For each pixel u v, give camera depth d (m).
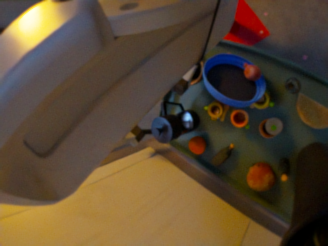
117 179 0.495
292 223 0.161
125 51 0.053
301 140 0.347
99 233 0.312
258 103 0.403
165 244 0.329
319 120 0.285
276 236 0.366
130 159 0.605
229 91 0.382
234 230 0.393
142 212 0.406
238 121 0.459
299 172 0.269
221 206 0.481
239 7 0.953
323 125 0.278
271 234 0.376
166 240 0.341
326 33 0.578
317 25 0.608
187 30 0.072
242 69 0.422
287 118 0.369
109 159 0.568
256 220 0.431
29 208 0.288
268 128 0.370
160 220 0.395
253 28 0.940
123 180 0.499
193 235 0.367
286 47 0.827
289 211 0.382
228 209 0.472
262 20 0.883
